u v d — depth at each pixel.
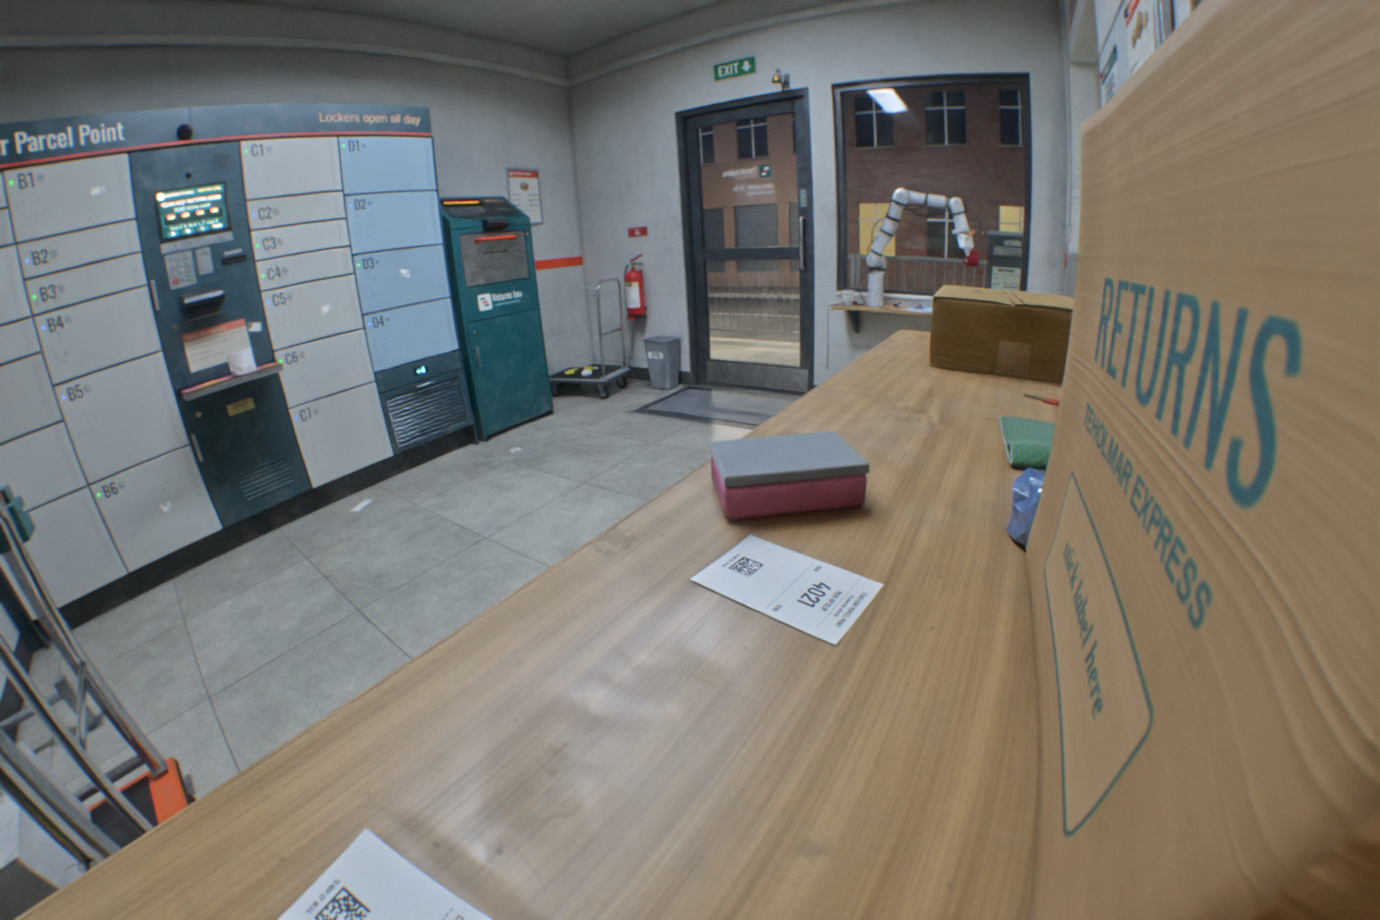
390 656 1.375
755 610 0.254
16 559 0.532
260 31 1.740
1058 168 2.132
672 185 3.522
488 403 3.111
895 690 0.195
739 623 0.246
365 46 2.236
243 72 1.764
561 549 1.926
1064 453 0.209
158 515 1.610
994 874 0.115
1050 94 1.982
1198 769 0.055
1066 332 0.596
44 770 0.502
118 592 1.500
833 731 0.180
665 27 3.010
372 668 1.323
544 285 3.976
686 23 2.920
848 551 0.296
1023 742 0.159
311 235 1.987
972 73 2.178
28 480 1.115
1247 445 0.063
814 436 0.381
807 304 3.376
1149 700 0.083
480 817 0.151
